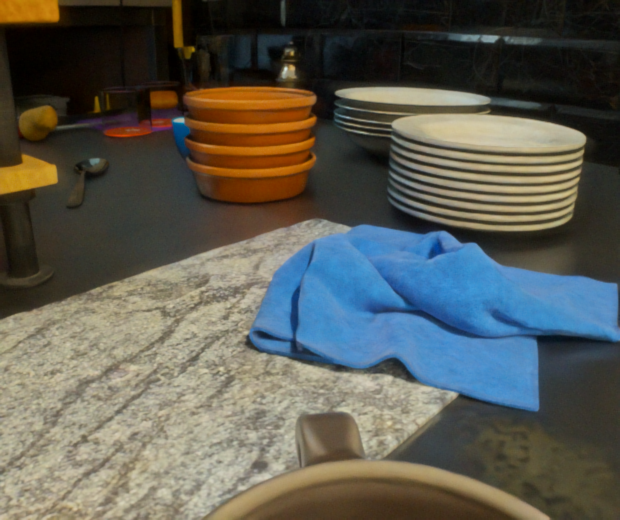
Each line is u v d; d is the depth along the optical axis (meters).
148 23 1.421
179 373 0.318
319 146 0.940
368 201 0.647
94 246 0.507
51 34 1.889
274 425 0.277
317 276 0.372
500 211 0.504
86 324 0.367
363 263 0.378
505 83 0.940
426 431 0.278
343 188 0.697
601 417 0.287
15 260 0.423
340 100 0.888
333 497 0.148
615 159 0.853
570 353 0.346
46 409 0.284
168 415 0.283
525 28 0.894
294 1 1.202
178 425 0.276
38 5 0.364
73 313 0.381
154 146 0.931
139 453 0.256
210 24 1.374
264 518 0.141
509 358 0.333
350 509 0.150
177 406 0.290
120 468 0.247
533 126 0.606
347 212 0.607
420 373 0.312
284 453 0.259
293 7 1.208
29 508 0.223
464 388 0.304
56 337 0.351
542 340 0.361
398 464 0.148
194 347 0.344
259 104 0.579
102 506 0.226
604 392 0.307
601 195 0.693
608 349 0.350
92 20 1.314
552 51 0.873
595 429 0.278
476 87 0.978
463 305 0.347
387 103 0.750
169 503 0.229
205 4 1.397
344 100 0.895
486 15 0.931
